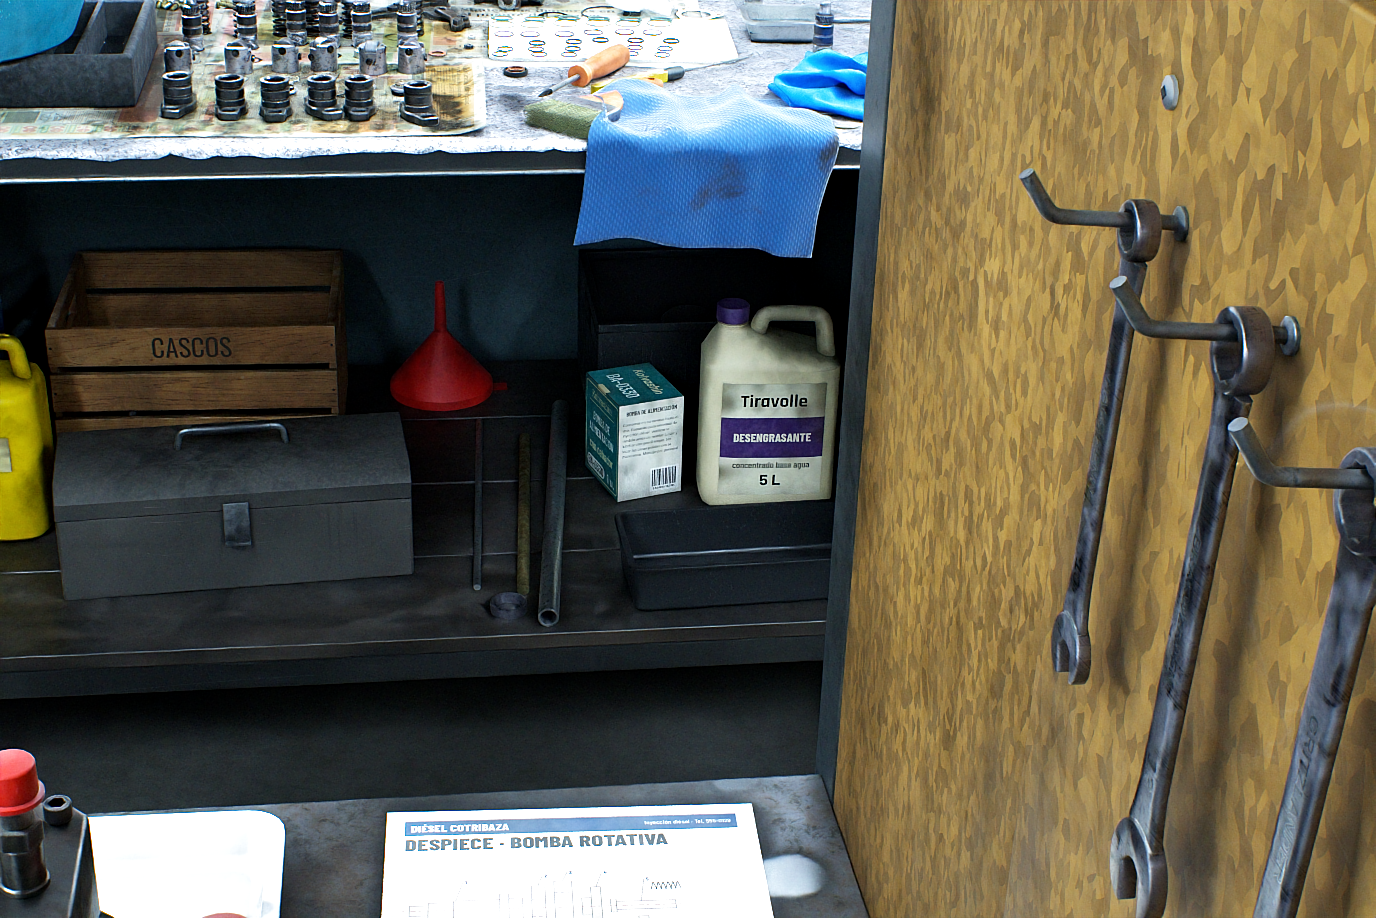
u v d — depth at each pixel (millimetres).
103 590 2719
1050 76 792
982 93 882
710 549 2878
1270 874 480
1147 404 597
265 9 2655
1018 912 739
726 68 2495
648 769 2775
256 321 3273
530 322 3451
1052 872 699
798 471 2977
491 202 3348
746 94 2373
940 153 951
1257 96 515
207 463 2728
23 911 669
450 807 1222
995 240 871
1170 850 591
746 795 1243
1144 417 600
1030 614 841
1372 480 430
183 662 2631
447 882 1160
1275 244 508
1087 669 613
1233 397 500
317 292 3266
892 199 1043
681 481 3071
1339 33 469
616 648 2714
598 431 3029
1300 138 491
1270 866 480
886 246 1058
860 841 1166
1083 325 649
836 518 1199
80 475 2687
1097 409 639
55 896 676
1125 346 575
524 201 3355
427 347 3270
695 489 3051
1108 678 638
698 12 2712
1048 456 811
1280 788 515
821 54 2420
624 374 3035
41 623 2666
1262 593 522
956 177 926
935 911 1007
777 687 2960
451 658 2686
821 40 2529
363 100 2280
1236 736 542
